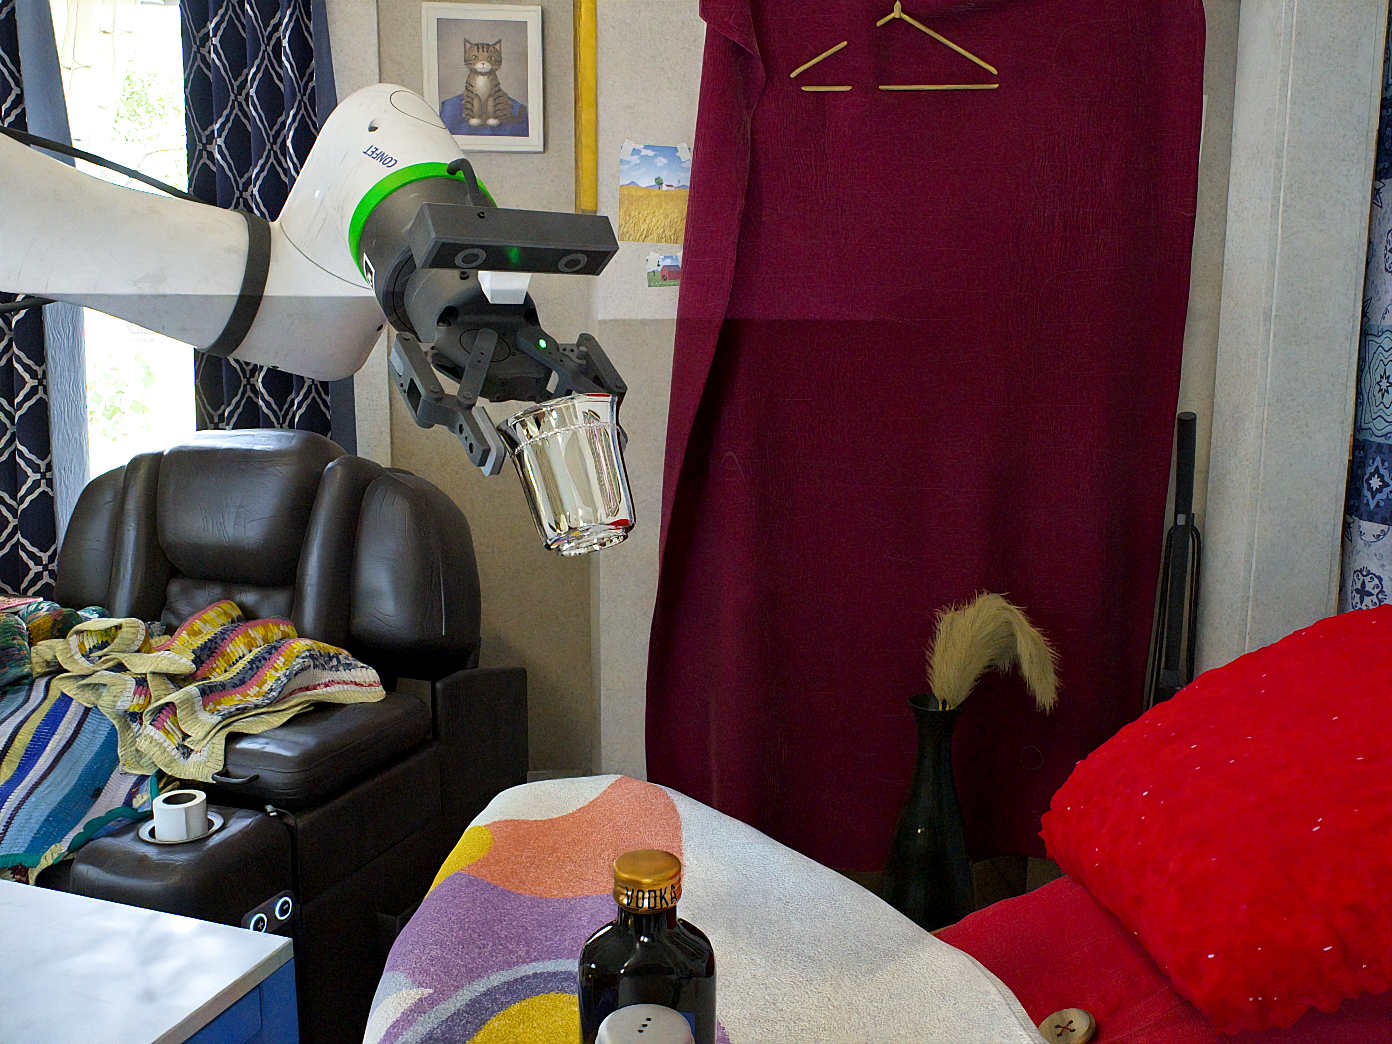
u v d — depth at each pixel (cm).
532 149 258.9
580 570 277.7
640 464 220.3
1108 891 80.5
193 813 155.0
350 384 256.8
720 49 202.3
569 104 260.7
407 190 76.3
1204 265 228.1
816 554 224.1
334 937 172.7
